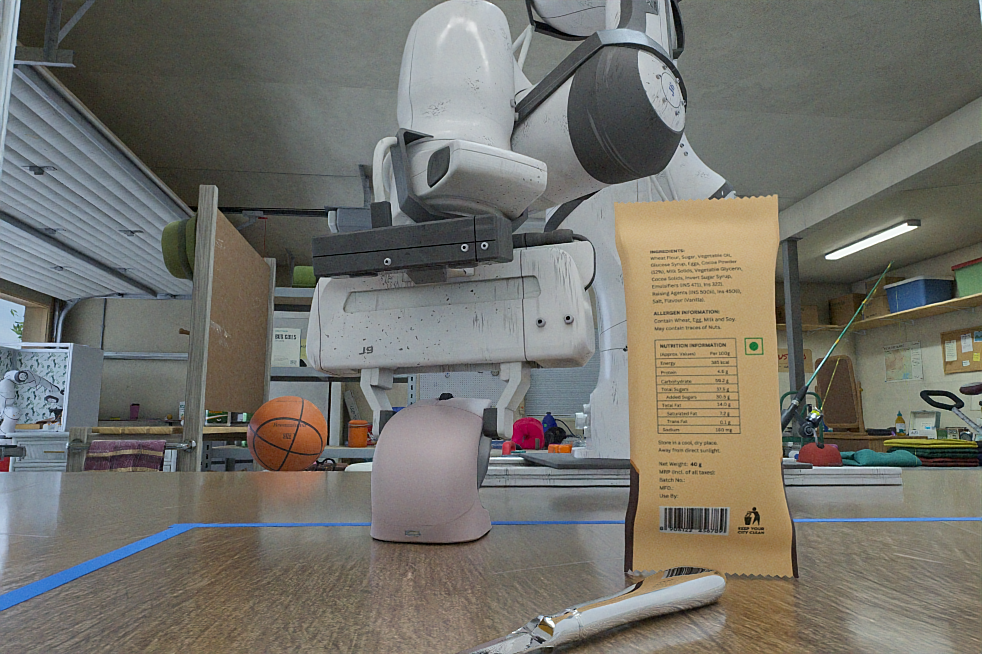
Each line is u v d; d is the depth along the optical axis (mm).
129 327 7357
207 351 1921
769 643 211
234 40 3261
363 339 461
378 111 3991
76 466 1816
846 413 5148
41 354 6806
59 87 2852
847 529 448
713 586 253
